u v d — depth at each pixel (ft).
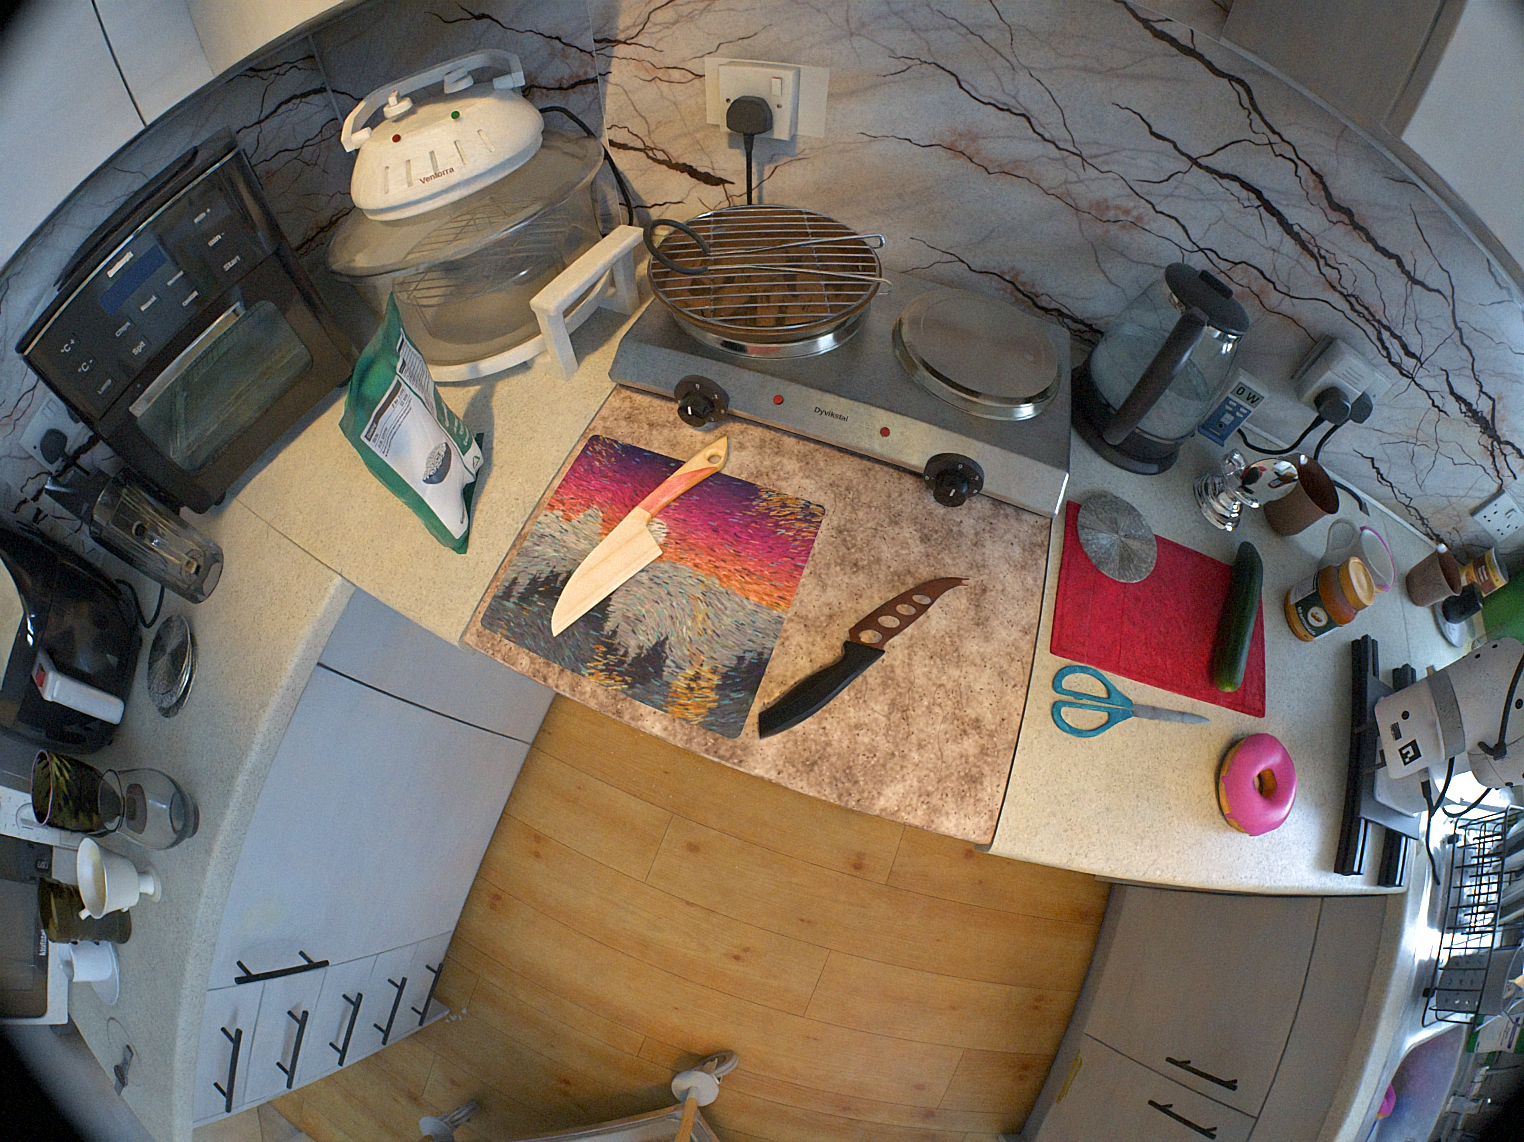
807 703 1.308
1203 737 1.295
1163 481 1.753
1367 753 1.100
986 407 1.565
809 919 3.416
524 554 1.518
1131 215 1.492
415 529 1.548
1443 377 1.108
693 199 2.126
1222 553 1.612
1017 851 1.171
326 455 1.685
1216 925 2.003
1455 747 0.578
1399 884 0.844
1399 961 0.725
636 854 3.603
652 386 1.703
